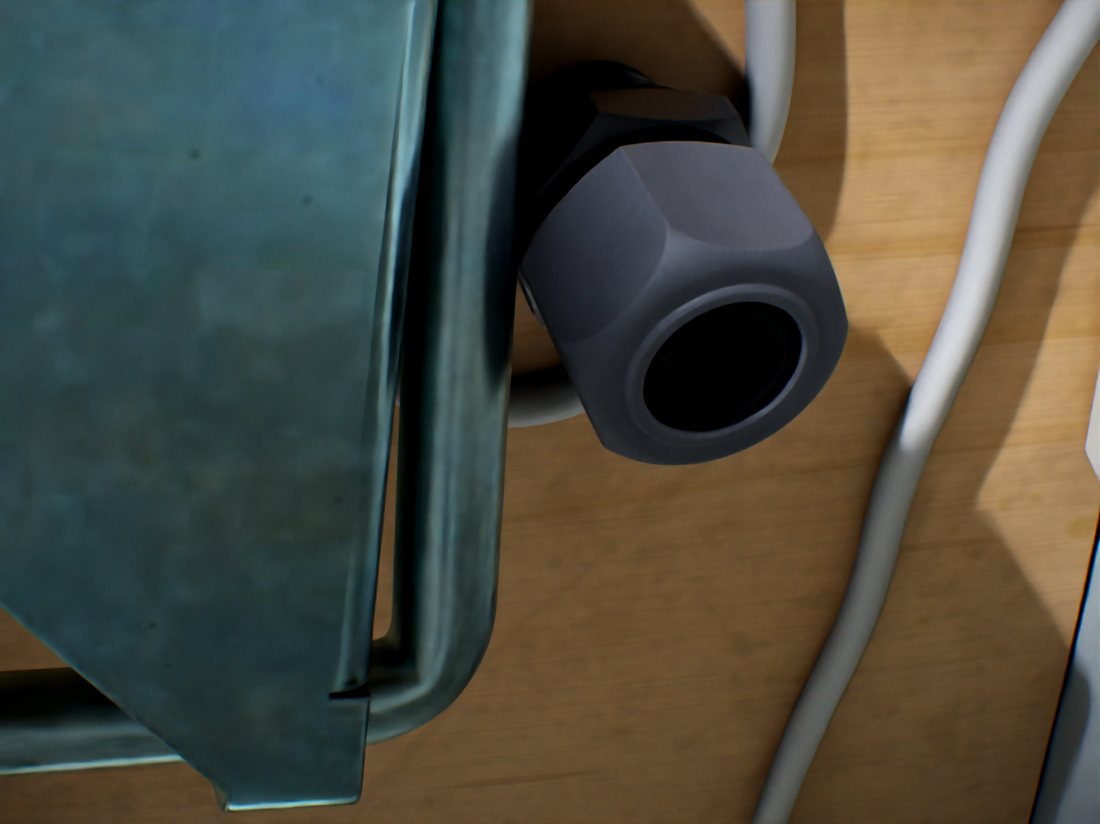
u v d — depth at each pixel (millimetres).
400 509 193
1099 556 262
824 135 214
